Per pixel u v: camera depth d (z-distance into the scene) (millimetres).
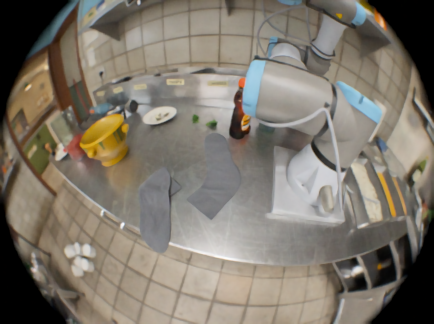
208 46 487
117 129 248
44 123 1083
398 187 193
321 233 186
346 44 249
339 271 546
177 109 490
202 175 280
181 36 456
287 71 128
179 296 631
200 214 223
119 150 284
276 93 137
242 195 250
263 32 383
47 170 1273
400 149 317
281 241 187
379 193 190
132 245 862
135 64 585
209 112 469
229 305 597
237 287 701
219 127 401
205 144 343
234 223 213
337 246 161
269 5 265
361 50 209
